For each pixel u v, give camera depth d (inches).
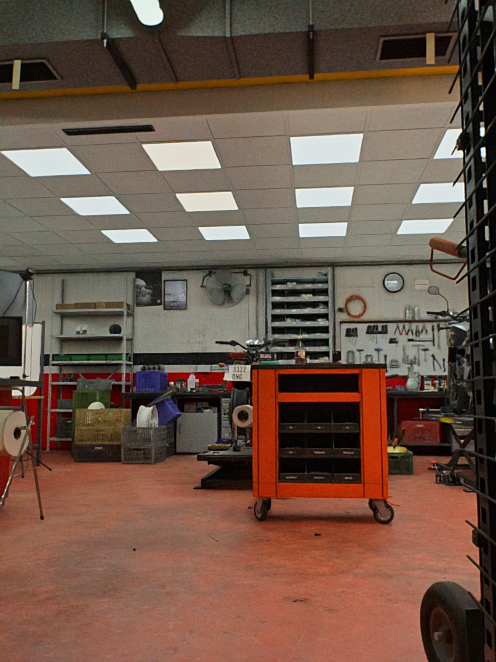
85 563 110.24
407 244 322.39
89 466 275.34
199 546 122.96
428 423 325.57
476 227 39.88
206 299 369.01
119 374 369.96
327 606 86.87
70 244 320.30
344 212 267.36
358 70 156.49
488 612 41.82
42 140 193.19
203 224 284.93
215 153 202.76
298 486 146.22
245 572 104.21
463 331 237.96
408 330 352.50
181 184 232.47
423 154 204.76
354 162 211.02
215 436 332.65
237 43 144.58
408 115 176.70
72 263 365.04
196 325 367.98
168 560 112.19
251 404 218.27
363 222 282.43
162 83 172.26
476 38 43.35
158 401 312.81
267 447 147.99
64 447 368.87
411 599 89.87
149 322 371.36
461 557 113.92
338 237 308.21
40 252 337.32
